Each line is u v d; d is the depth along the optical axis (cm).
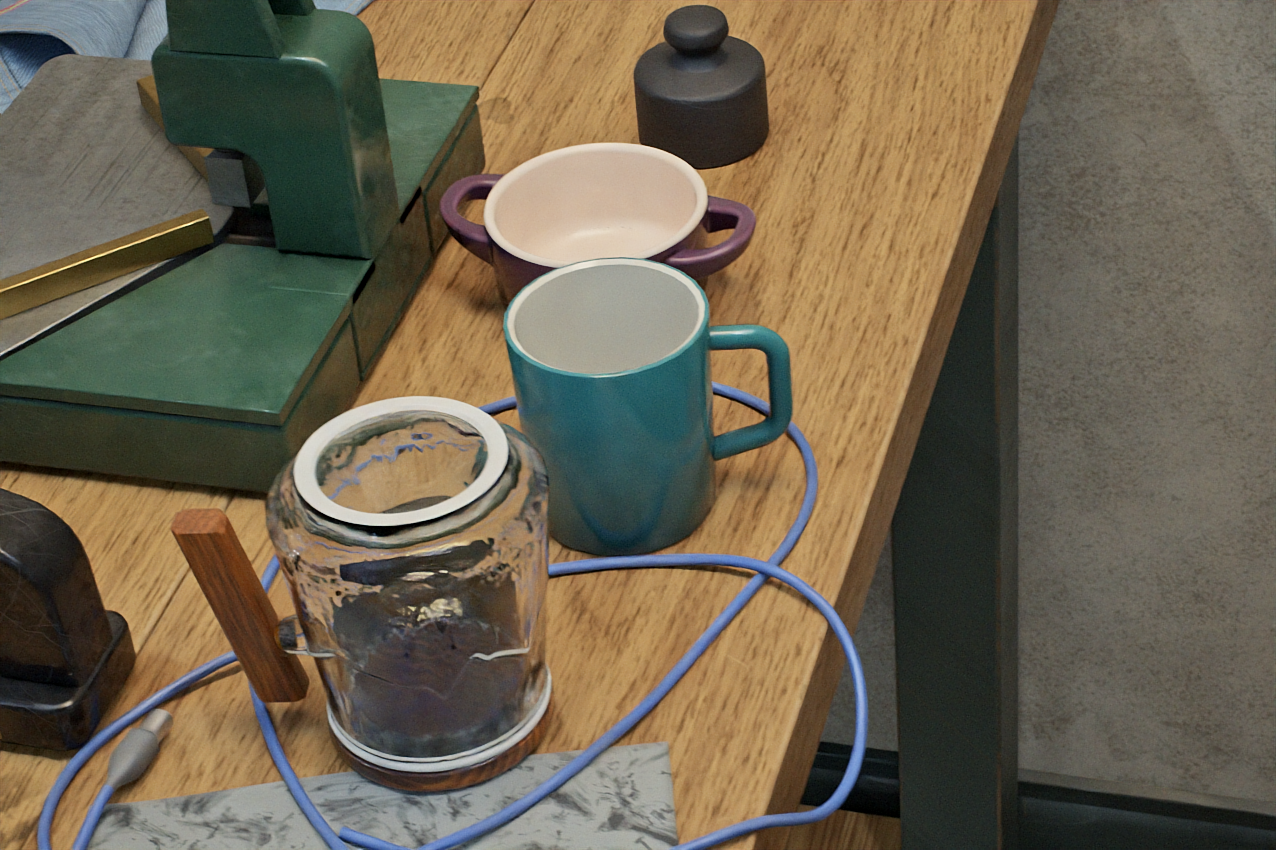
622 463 111.7
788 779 106.5
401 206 127.6
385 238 125.8
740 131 136.6
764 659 109.3
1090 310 179.9
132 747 106.3
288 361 118.9
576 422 110.6
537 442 112.9
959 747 187.9
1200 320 178.0
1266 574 188.7
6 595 105.2
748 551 114.5
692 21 135.5
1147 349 180.5
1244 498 185.4
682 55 136.2
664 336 116.4
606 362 117.9
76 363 120.1
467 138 134.9
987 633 181.2
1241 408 181.2
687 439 112.5
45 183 131.7
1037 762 204.7
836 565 113.3
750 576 113.2
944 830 193.0
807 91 142.2
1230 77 167.2
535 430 112.5
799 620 110.9
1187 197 172.9
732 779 104.3
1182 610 192.5
